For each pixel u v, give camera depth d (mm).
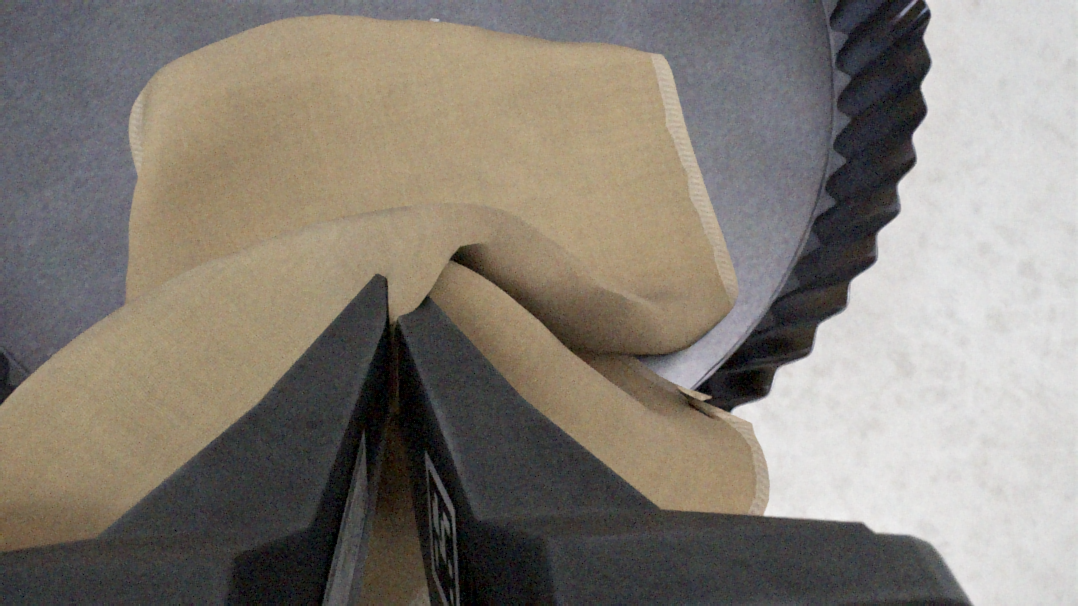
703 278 221
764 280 225
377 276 121
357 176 221
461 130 225
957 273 231
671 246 225
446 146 225
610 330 175
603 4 244
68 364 132
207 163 206
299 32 216
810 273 219
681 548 54
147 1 234
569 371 139
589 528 60
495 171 226
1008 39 252
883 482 215
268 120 210
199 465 78
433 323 108
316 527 74
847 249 204
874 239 194
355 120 219
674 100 229
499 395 93
